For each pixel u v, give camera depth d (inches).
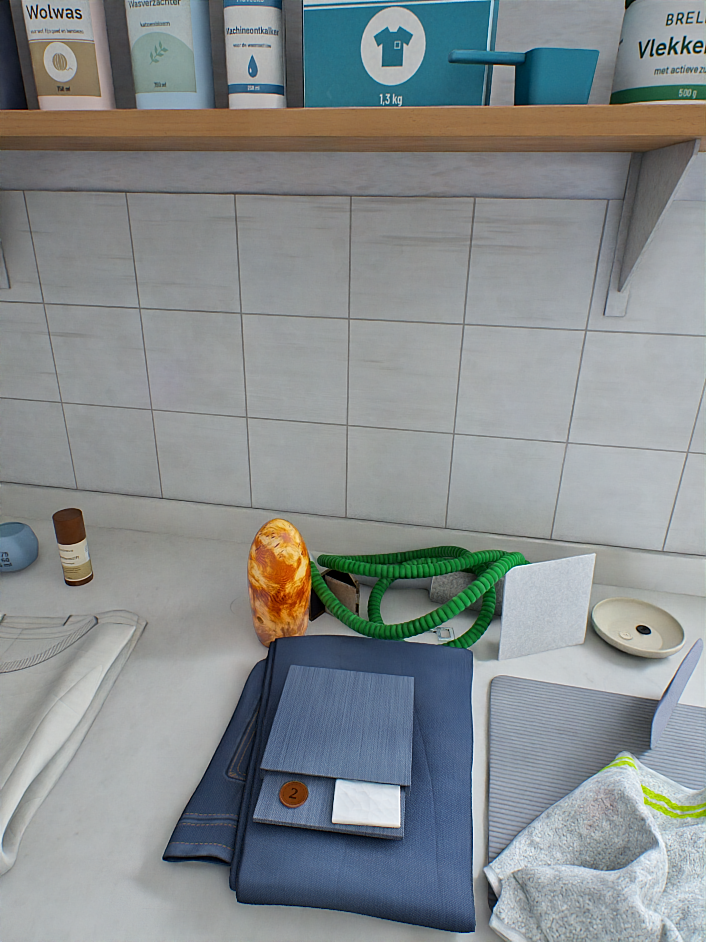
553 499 34.43
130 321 35.11
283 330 33.59
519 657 29.96
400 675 26.57
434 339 32.22
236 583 35.29
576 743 25.10
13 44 26.39
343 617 28.47
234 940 18.54
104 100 25.81
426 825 20.58
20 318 36.38
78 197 32.89
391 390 33.76
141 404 37.09
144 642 30.61
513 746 24.92
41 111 22.86
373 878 18.68
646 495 33.33
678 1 20.52
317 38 22.57
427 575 29.89
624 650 29.62
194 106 24.90
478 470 34.61
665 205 23.17
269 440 36.39
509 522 35.50
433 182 29.62
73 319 35.74
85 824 21.85
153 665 29.15
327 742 22.29
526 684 28.07
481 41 21.41
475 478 34.84
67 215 33.39
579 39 26.40
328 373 34.06
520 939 18.18
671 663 29.73
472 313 31.35
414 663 27.02
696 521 33.36
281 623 29.17
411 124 20.71
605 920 17.49
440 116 20.45
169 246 32.98
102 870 20.39
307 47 22.76
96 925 18.88
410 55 22.08
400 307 31.92
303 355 33.93
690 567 34.13
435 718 24.70
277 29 23.03
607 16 25.92
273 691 26.22
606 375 31.28
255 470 37.37
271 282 32.69
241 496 38.28
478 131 20.41
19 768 21.40
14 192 33.46
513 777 23.60
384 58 22.31
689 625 32.37
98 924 18.90
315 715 23.43
